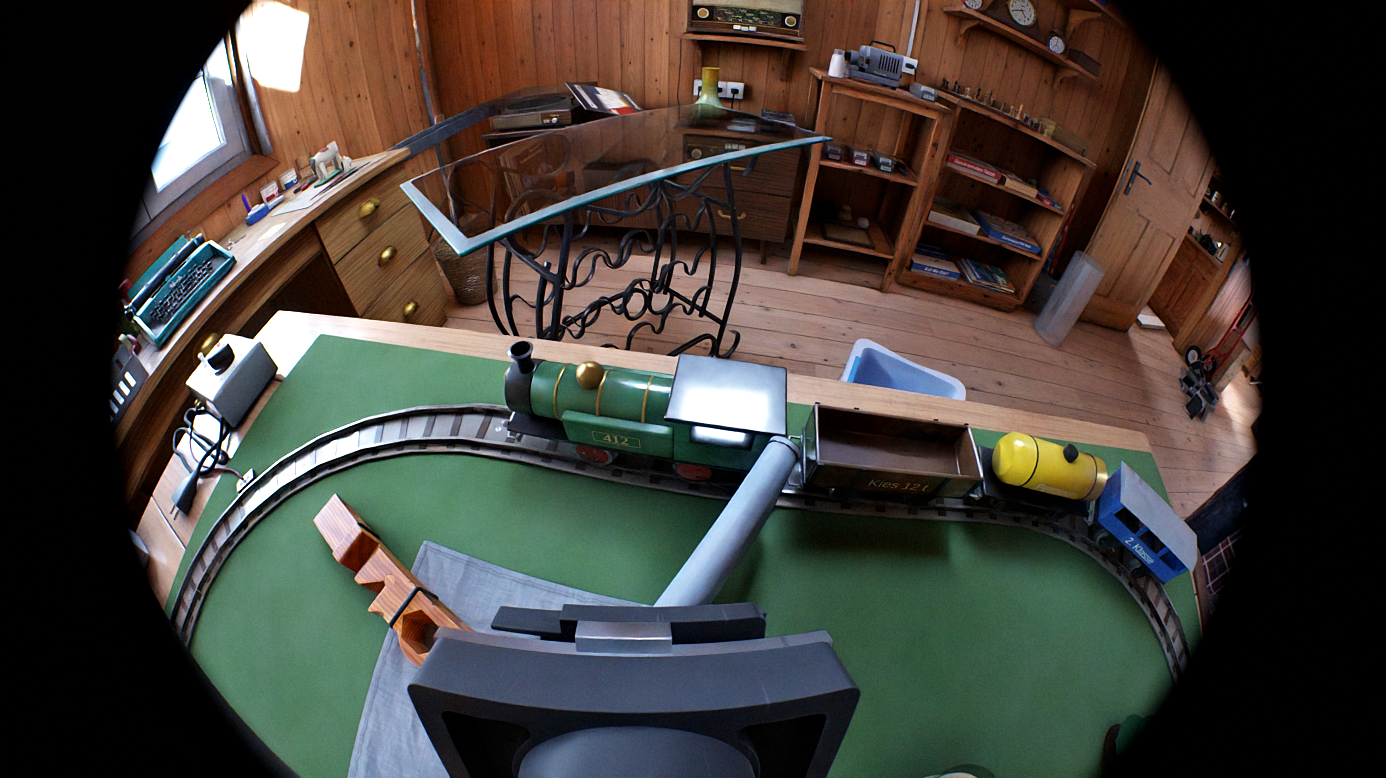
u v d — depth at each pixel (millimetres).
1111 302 1649
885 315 1644
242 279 542
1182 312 1744
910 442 289
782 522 291
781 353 1455
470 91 1644
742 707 65
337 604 213
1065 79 1011
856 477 254
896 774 159
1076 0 609
